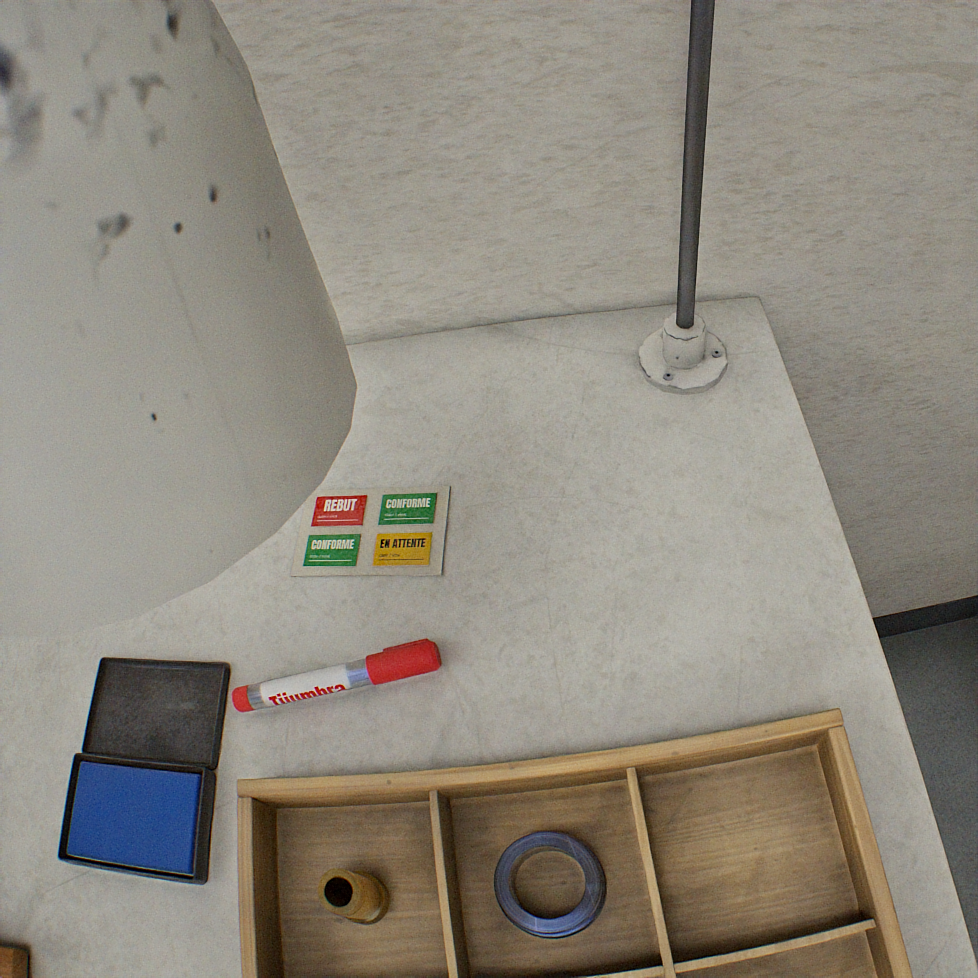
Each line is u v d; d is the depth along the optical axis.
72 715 0.385
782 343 0.729
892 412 0.852
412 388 0.575
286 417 0.143
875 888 0.341
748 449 0.556
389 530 0.495
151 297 0.108
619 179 0.550
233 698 0.398
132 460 0.111
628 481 0.534
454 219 0.545
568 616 0.469
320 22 0.397
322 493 0.509
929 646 1.407
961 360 0.802
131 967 0.298
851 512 1.013
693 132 0.437
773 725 0.394
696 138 0.441
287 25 0.391
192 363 0.118
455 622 0.461
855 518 1.028
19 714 0.377
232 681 0.419
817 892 0.369
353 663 0.421
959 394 0.851
